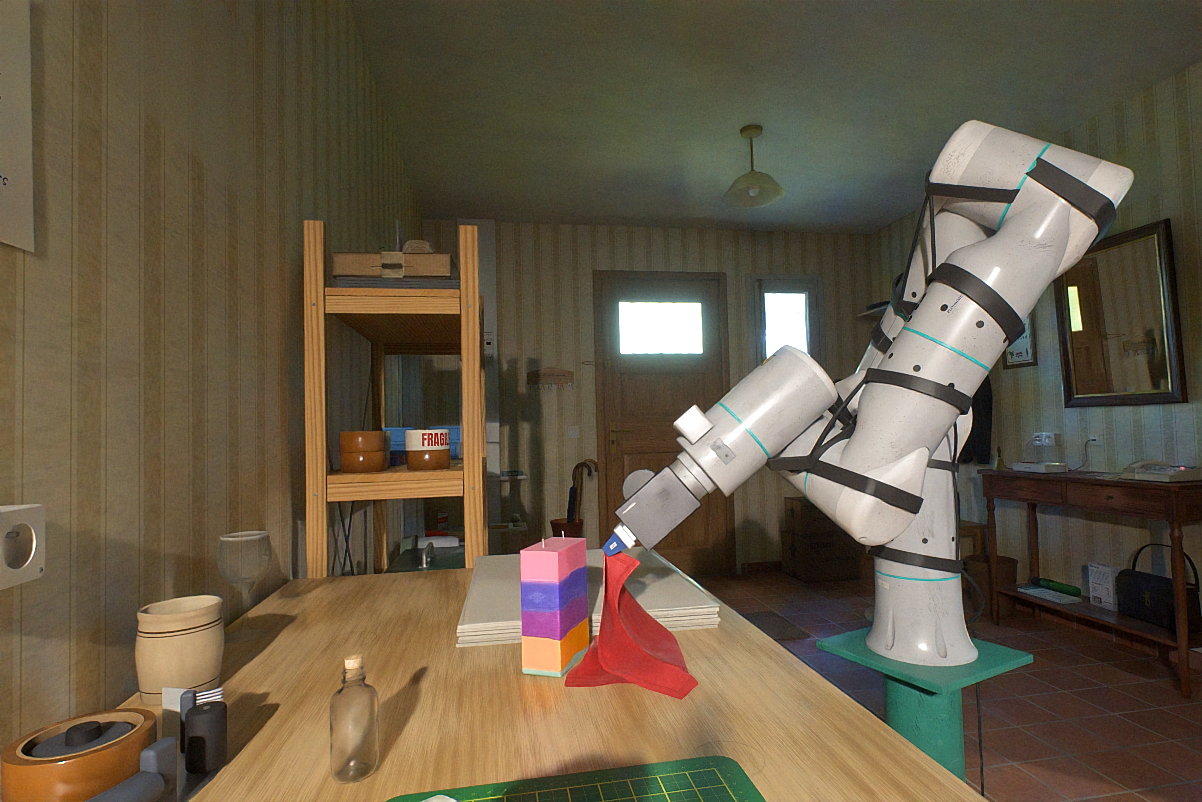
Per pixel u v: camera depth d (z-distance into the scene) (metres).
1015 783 1.846
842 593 3.944
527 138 3.102
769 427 0.760
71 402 0.677
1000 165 0.682
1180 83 2.650
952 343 0.680
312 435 1.392
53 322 0.652
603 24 2.243
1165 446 2.738
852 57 2.487
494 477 4.011
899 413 0.703
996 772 1.906
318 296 1.406
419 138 3.071
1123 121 2.891
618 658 0.795
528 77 2.566
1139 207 2.827
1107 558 3.008
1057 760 1.963
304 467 1.499
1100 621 2.692
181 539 0.907
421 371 3.886
